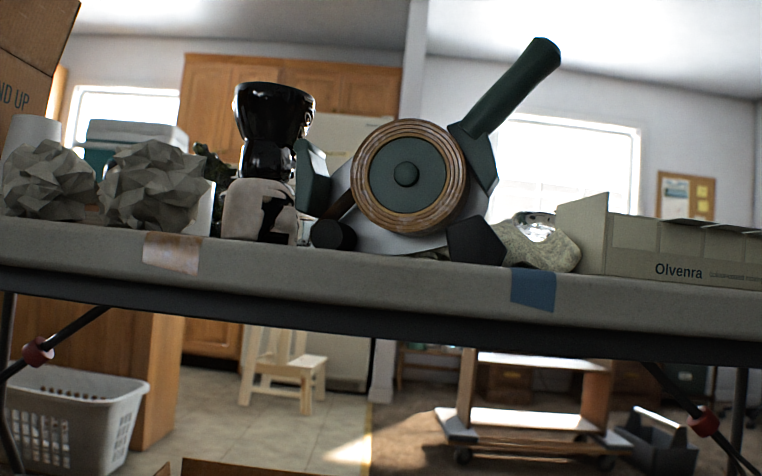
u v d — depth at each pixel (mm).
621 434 2424
